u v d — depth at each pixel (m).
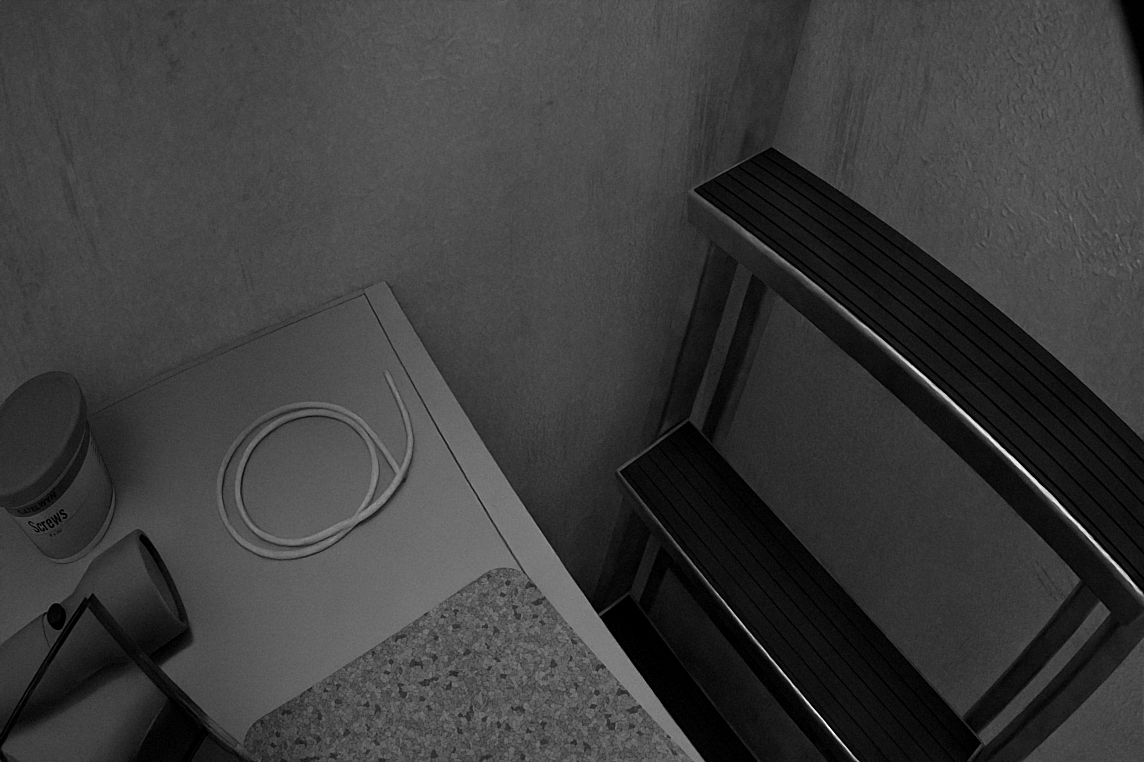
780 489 0.706
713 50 0.507
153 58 0.270
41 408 0.251
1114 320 0.327
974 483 0.472
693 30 0.484
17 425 0.240
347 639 0.260
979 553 0.482
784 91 0.445
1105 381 0.344
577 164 0.493
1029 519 0.276
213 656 0.243
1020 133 0.354
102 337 0.326
